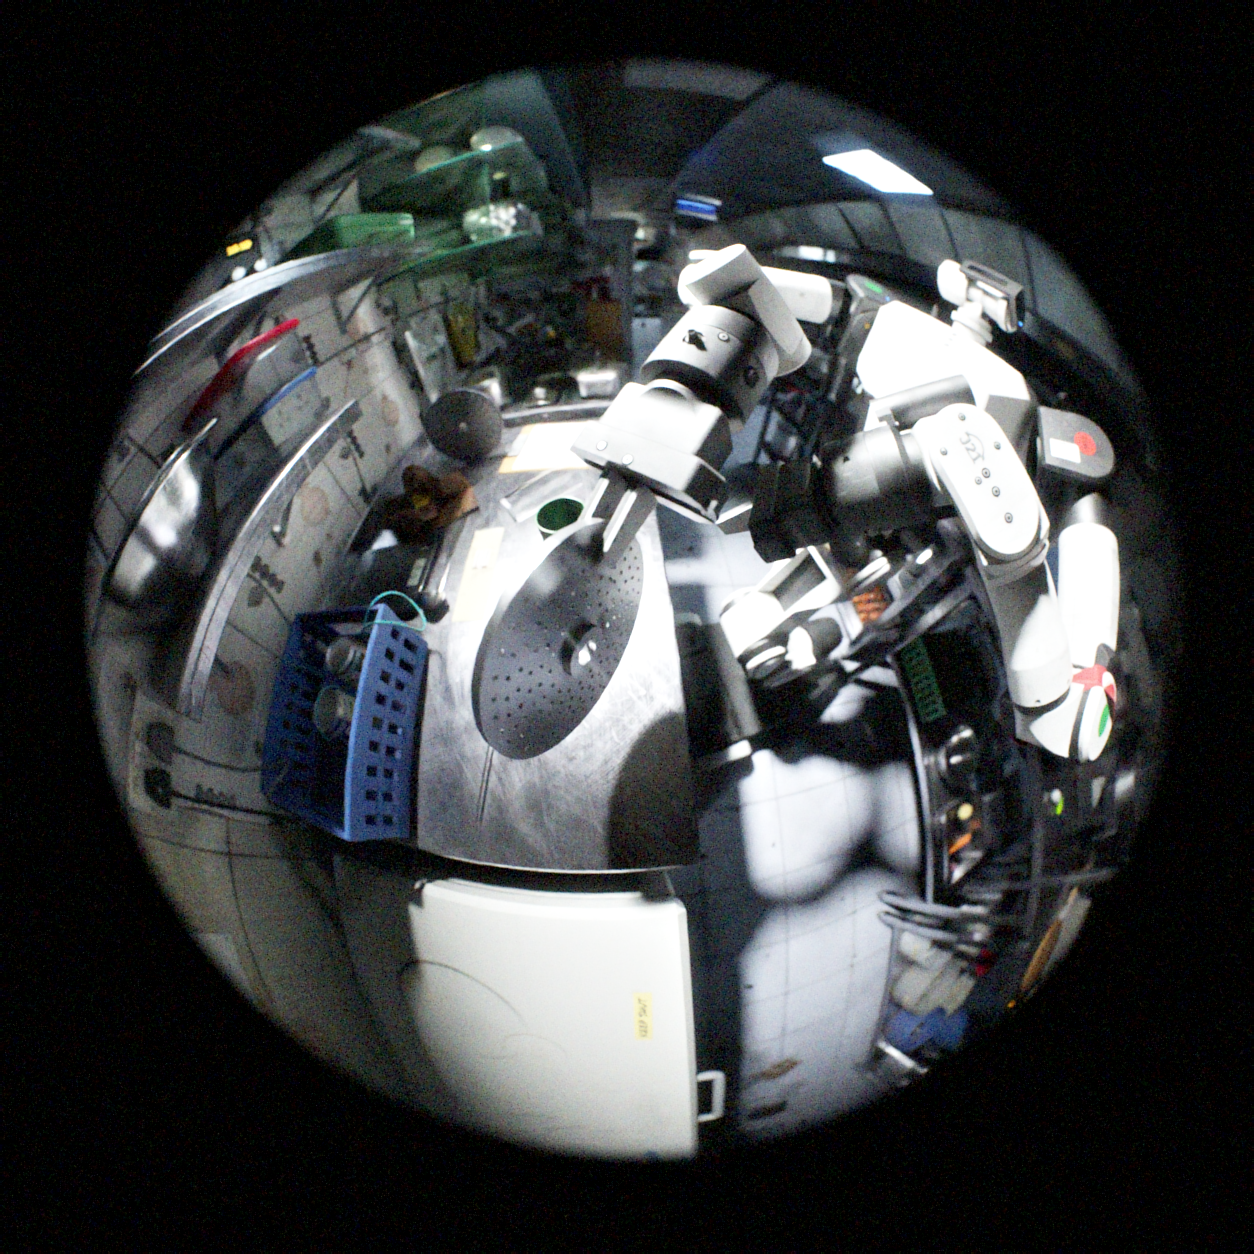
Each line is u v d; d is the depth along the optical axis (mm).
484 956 211
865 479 186
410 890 248
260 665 266
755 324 153
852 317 282
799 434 1465
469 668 427
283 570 330
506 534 562
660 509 1807
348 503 500
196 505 72
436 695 403
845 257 1464
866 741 1119
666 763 368
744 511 307
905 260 854
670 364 169
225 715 171
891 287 1533
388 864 290
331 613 324
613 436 190
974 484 115
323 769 307
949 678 853
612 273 2634
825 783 1045
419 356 560
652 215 2740
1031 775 278
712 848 945
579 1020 162
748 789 1059
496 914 252
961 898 454
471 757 362
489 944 224
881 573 465
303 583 383
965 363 145
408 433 694
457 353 866
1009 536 103
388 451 619
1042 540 85
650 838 319
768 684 1006
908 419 161
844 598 534
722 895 840
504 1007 161
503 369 797
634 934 249
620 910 274
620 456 187
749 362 163
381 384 518
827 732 1157
